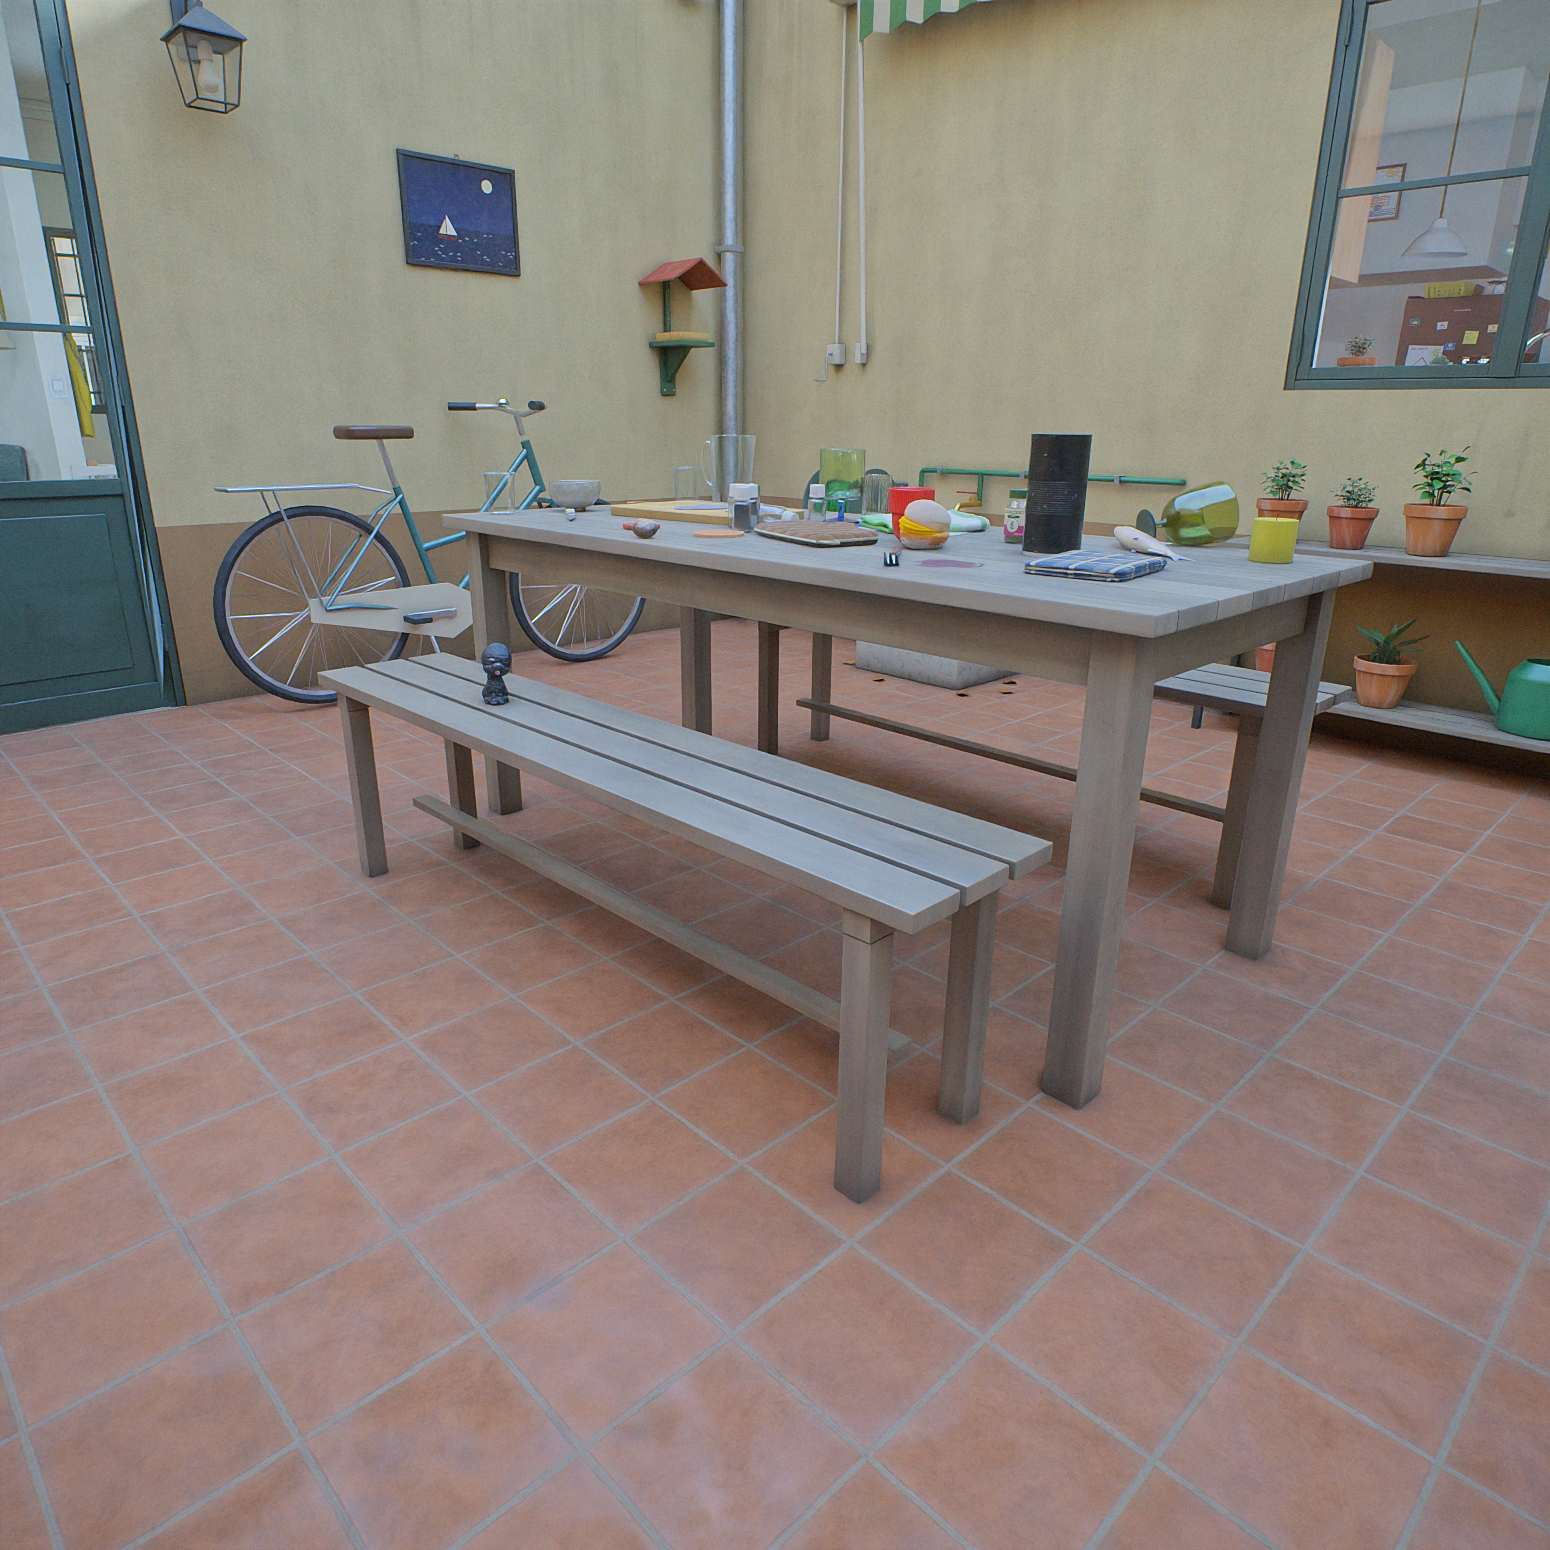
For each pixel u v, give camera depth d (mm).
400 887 2240
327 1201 1337
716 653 4529
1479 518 2998
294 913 2117
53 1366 1095
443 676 2176
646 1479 988
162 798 2750
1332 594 1765
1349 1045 1696
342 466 3806
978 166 3883
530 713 1907
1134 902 2201
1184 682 2183
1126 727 1338
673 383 4724
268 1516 948
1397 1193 1366
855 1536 938
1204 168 3320
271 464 3635
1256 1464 1005
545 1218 1314
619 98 4215
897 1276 1229
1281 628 1694
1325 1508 963
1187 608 1288
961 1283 1219
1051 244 3747
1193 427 3530
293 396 3631
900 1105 1539
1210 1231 1300
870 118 4174
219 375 3454
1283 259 3215
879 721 2936
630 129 4283
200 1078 1584
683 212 4558
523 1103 1535
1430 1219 1321
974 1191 1367
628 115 4261
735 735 3349
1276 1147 1453
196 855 2393
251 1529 936
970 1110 1503
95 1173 1380
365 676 2171
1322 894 2246
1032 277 3829
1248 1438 1031
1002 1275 1231
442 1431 1032
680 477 4898
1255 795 1894
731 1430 1037
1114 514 3806
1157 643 1339
